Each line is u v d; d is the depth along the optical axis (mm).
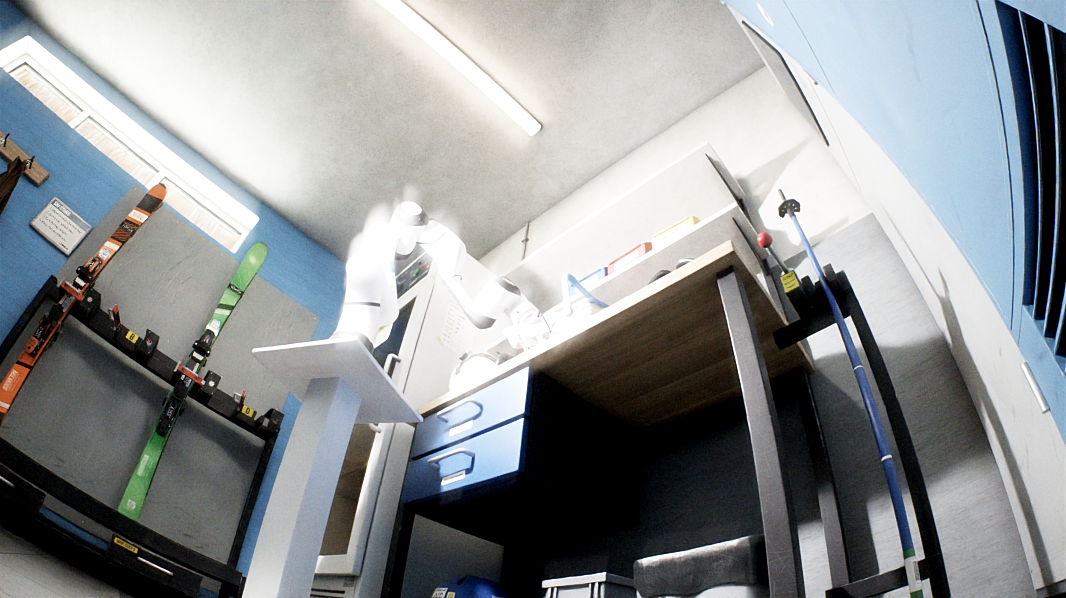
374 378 1087
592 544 1348
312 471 933
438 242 1606
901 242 954
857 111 639
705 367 1128
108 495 1489
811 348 1185
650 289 974
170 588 1256
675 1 1876
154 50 2008
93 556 1305
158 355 1875
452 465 1149
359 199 2857
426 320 1786
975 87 224
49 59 1787
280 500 888
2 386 1101
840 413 1025
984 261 374
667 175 1603
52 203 1661
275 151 2595
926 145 401
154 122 2363
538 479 1000
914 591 440
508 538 1341
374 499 1298
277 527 842
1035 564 444
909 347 958
